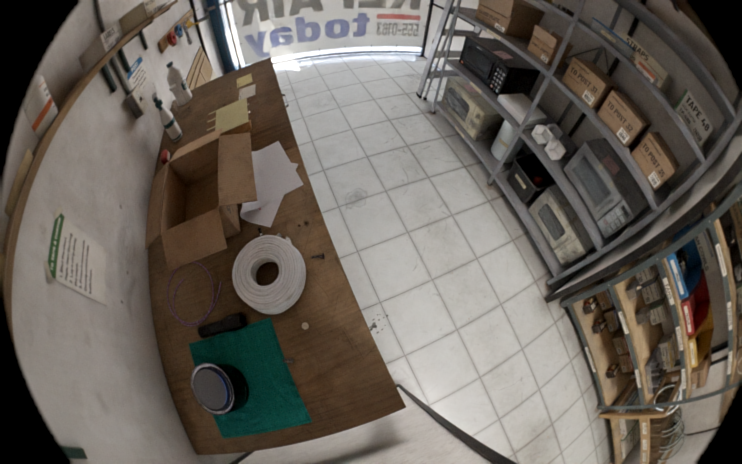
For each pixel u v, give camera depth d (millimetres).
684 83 349
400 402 488
